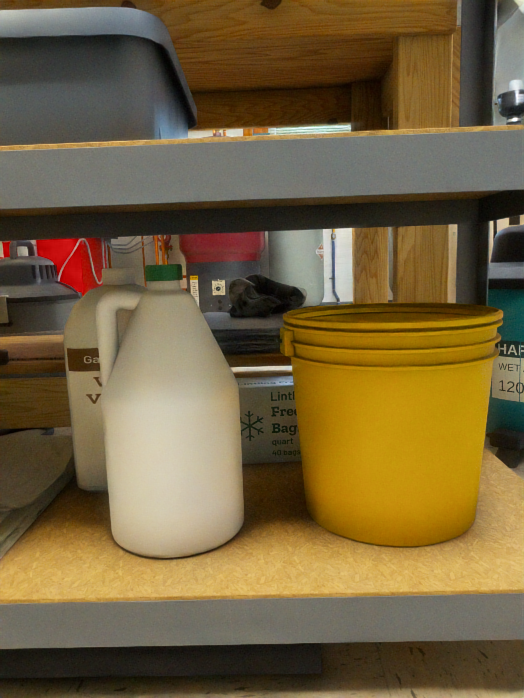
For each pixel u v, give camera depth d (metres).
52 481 0.751
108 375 0.577
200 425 0.550
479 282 0.873
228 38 0.869
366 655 0.586
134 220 0.870
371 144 0.435
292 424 0.821
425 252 0.934
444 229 0.927
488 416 1.131
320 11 0.860
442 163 0.436
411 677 0.553
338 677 0.556
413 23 0.860
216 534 0.576
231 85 1.362
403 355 0.524
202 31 0.868
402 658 0.580
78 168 0.442
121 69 0.488
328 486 0.596
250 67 1.243
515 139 0.432
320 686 0.545
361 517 0.576
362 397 0.545
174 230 0.872
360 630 0.502
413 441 0.544
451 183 0.439
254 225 0.868
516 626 0.499
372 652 0.590
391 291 4.089
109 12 0.467
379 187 0.440
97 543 0.603
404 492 0.557
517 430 1.085
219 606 0.501
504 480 0.734
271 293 1.245
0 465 0.792
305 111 1.412
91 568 0.553
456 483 0.568
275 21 0.864
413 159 0.436
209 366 0.567
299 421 0.634
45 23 0.467
